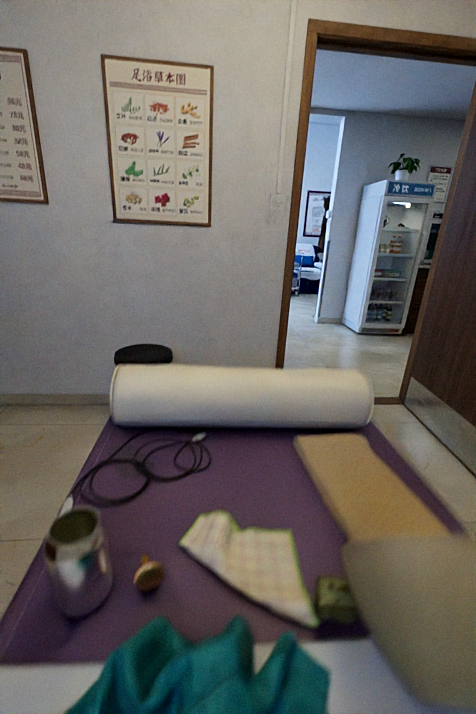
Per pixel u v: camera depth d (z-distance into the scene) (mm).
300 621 394
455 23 1642
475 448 1689
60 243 1837
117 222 1825
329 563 474
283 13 1570
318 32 1599
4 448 1733
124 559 465
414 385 2259
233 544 492
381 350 3596
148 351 1868
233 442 738
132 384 719
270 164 1790
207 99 1651
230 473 643
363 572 329
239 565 458
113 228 1834
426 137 3915
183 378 737
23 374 2085
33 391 2131
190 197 1800
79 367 2101
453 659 269
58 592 375
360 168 3970
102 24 1526
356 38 1626
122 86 1603
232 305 2047
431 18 1626
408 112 3710
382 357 3381
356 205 4115
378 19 1609
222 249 1924
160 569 419
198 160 1741
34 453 1707
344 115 3761
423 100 3379
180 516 540
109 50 1562
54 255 1856
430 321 2109
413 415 2275
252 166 1786
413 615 287
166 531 512
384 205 3575
